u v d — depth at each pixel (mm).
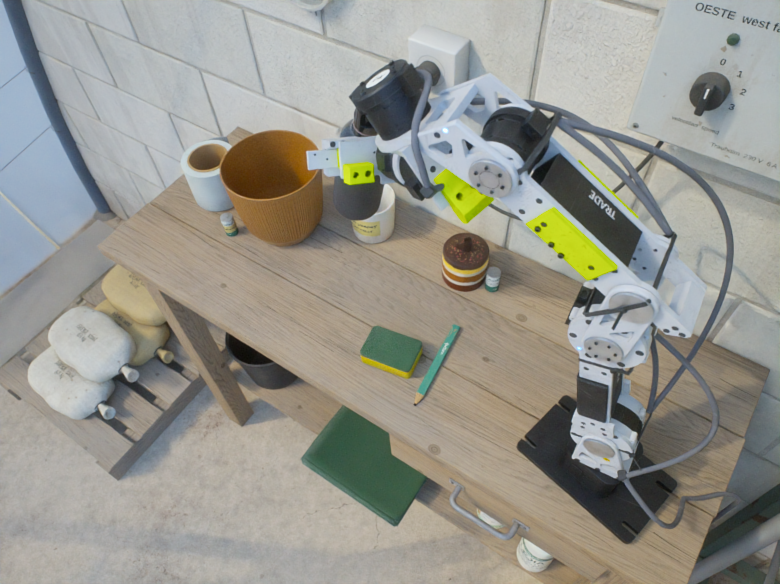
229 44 1274
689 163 859
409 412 1029
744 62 641
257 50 1235
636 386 1033
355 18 1023
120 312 2050
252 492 1862
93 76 1757
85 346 1898
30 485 1913
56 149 2229
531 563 1426
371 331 1085
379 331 1085
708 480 939
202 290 1198
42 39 1765
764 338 1005
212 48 1318
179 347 2057
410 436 1005
